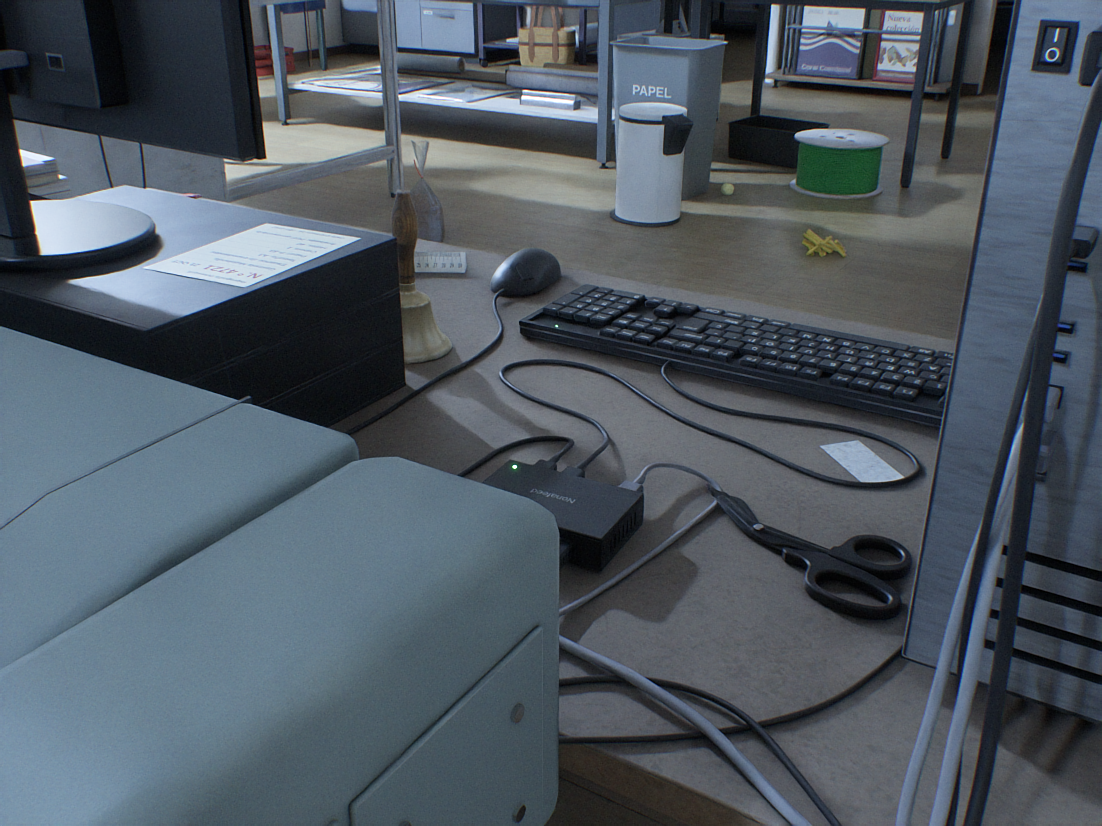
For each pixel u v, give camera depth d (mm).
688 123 4024
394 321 968
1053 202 493
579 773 588
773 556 743
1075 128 477
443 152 5467
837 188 4622
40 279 837
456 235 4109
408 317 1050
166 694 327
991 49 9282
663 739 577
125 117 833
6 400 519
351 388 938
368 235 948
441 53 8554
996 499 454
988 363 535
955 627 482
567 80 5736
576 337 1080
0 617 383
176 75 781
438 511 425
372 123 6181
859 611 676
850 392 949
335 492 439
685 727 589
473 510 426
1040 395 408
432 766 397
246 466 459
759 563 735
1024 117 486
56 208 980
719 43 4440
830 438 906
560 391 993
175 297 799
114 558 400
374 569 388
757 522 773
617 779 574
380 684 361
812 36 7155
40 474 452
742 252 3911
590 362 1056
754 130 5197
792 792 546
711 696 603
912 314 3324
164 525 415
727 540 762
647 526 779
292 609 366
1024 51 477
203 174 3422
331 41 8855
